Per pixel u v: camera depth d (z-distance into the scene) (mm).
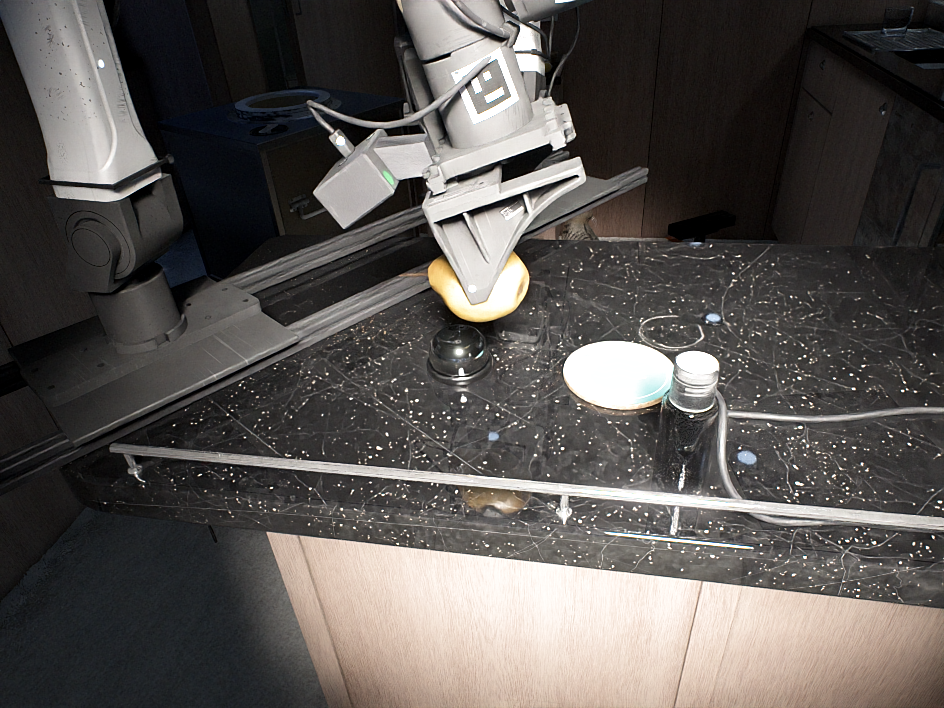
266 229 2335
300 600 903
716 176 2923
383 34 5503
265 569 1633
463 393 542
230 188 2359
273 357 594
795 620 743
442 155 414
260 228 2359
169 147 2500
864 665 765
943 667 741
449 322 641
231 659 1433
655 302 649
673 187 2987
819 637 752
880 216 1821
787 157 2788
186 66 3093
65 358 558
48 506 1719
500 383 551
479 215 412
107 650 1470
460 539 440
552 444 483
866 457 452
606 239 3175
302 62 4007
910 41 2124
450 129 407
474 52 371
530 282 702
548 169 390
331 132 436
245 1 5009
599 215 3128
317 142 2295
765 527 406
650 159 2935
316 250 758
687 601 759
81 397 525
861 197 1967
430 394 544
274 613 1524
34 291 1640
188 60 3075
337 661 982
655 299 654
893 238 1626
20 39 427
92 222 488
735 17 2565
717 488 436
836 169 2192
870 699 800
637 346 576
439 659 934
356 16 4901
